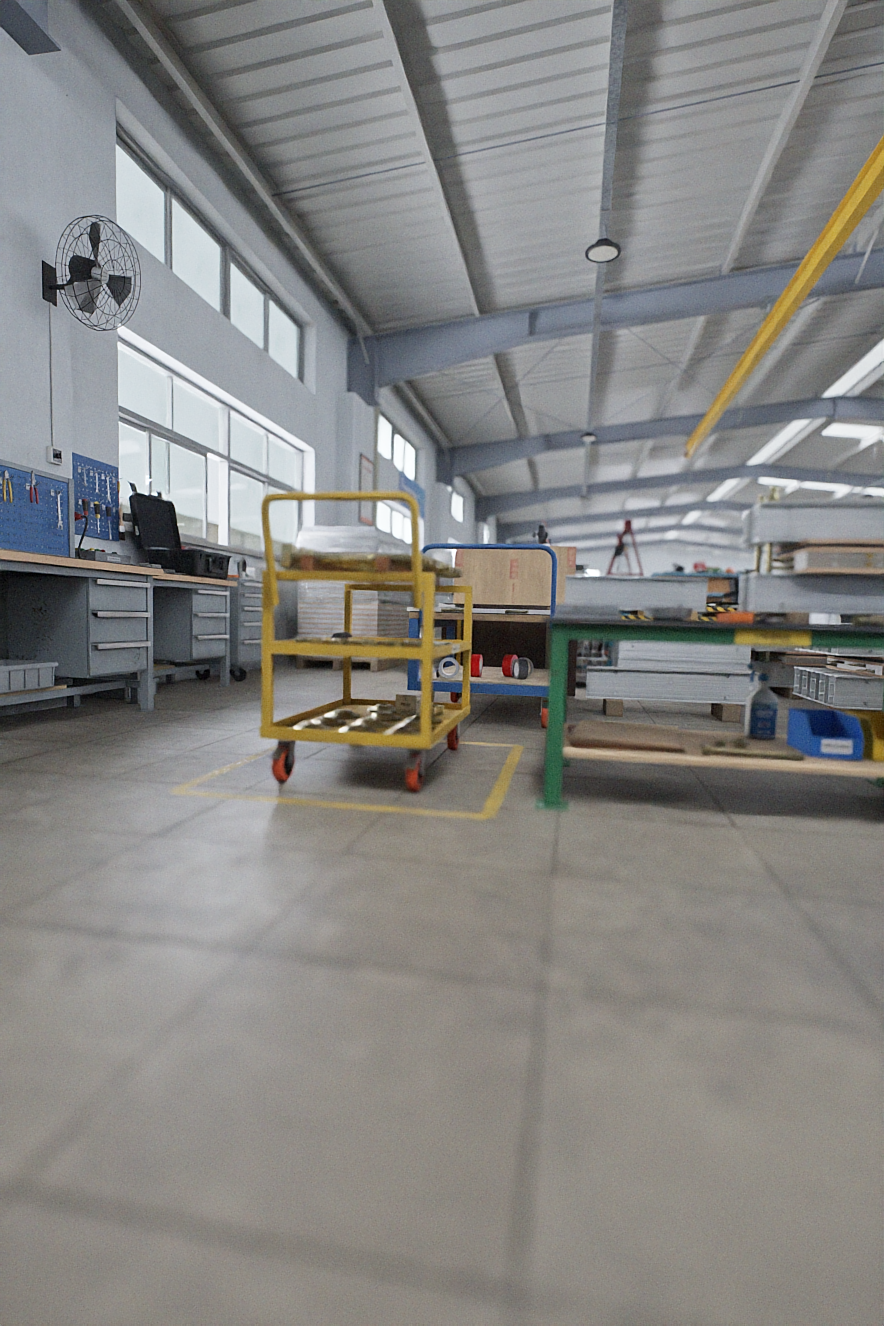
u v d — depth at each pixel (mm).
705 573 13954
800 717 2263
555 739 2100
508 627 4846
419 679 3704
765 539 2162
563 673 2081
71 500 3930
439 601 9748
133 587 3695
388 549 7169
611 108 4439
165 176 5370
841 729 2298
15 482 3548
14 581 3433
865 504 2116
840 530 2135
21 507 3593
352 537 6870
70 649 3403
